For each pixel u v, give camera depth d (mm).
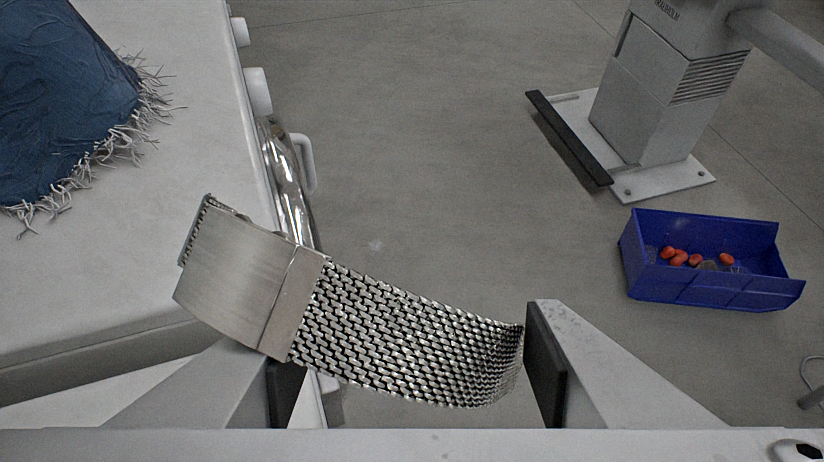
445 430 56
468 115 2034
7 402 327
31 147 370
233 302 108
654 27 1600
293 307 105
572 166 1875
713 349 1424
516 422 1265
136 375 284
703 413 87
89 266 327
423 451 53
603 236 1667
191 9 536
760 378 1375
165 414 85
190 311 112
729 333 1459
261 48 2260
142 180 377
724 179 1873
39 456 52
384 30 2411
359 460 52
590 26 2538
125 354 332
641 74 1699
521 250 1612
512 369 143
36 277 320
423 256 1577
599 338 113
